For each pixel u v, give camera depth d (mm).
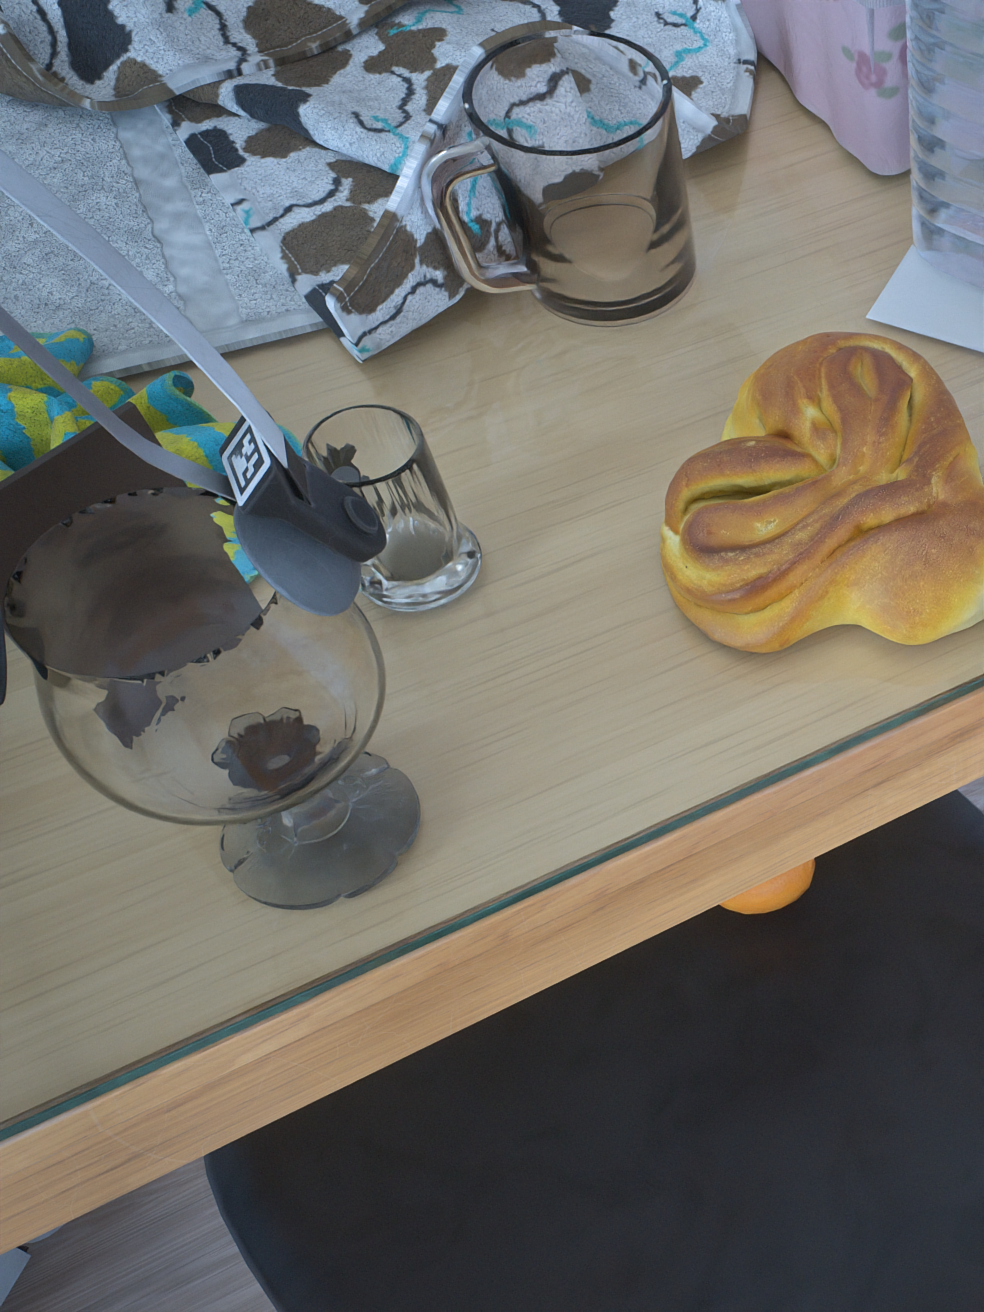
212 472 428
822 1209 754
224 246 724
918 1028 807
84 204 736
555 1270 738
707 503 609
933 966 828
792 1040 801
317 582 444
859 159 776
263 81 766
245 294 706
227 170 747
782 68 811
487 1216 752
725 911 843
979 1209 759
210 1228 1202
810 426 608
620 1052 796
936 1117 781
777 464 601
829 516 587
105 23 762
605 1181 760
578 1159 766
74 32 766
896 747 599
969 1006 815
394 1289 738
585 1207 754
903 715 589
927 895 854
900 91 737
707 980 819
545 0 839
